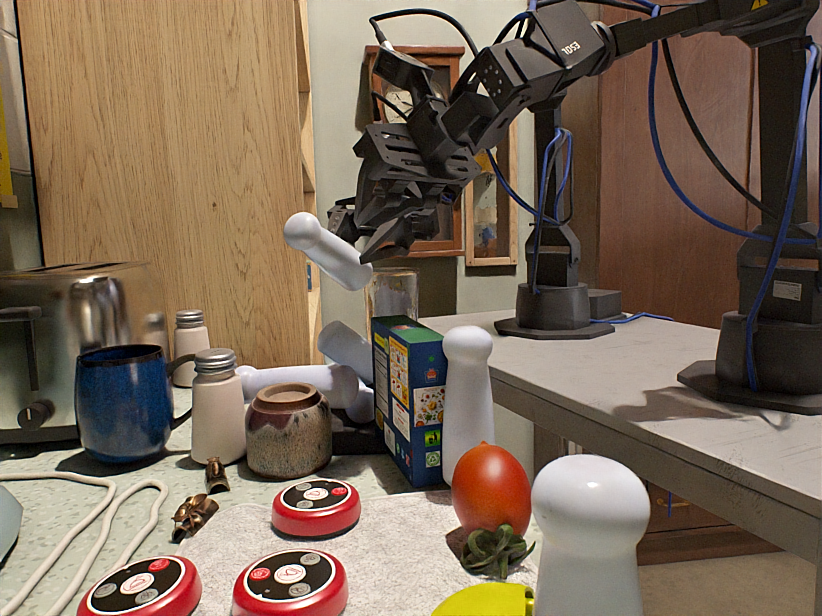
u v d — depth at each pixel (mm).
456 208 2102
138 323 716
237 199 997
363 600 365
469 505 397
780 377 651
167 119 968
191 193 987
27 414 612
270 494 520
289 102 988
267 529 450
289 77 983
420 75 577
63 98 944
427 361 508
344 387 609
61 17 929
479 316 1267
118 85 952
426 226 752
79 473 576
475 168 629
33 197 958
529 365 840
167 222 988
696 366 775
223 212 997
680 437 557
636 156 1736
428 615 338
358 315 2249
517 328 1071
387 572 392
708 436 557
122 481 555
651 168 1747
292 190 1007
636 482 210
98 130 957
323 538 438
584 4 1769
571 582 208
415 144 571
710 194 1780
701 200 1779
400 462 554
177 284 1002
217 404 572
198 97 969
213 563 396
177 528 444
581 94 1816
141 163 971
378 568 398
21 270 700
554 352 916
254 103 981
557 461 223
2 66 869
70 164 958
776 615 1690
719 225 590
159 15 947
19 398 625
